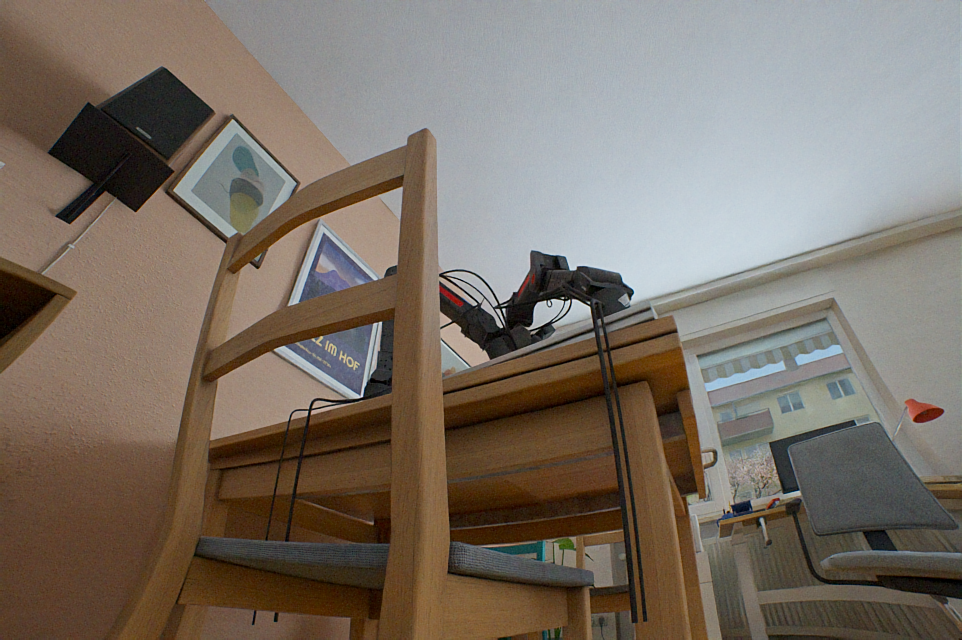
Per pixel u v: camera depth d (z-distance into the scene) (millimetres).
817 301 2618
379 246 2254
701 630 859
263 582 460
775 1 1436
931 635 1639
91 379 849
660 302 3075
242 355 423
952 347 2074
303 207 474
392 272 1069
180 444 424
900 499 1321
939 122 1835
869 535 1367
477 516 1223
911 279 2345
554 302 3160
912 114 1796
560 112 1945
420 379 311
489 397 633
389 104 1905
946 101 1761
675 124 1948
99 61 1040
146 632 327
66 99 946
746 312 2875
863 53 1584
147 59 1164
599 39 1618
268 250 1526
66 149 871
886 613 1708
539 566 388
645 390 570
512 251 2744
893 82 1679
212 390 474
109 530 801
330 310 388
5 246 779
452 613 269
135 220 1034
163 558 357
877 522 1330
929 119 1820
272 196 1586
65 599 722
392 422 306
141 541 850
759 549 2099
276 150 1673
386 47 1659
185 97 1004
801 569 1935
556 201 2411
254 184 1504
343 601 571
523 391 616
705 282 2940
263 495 863
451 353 2639
